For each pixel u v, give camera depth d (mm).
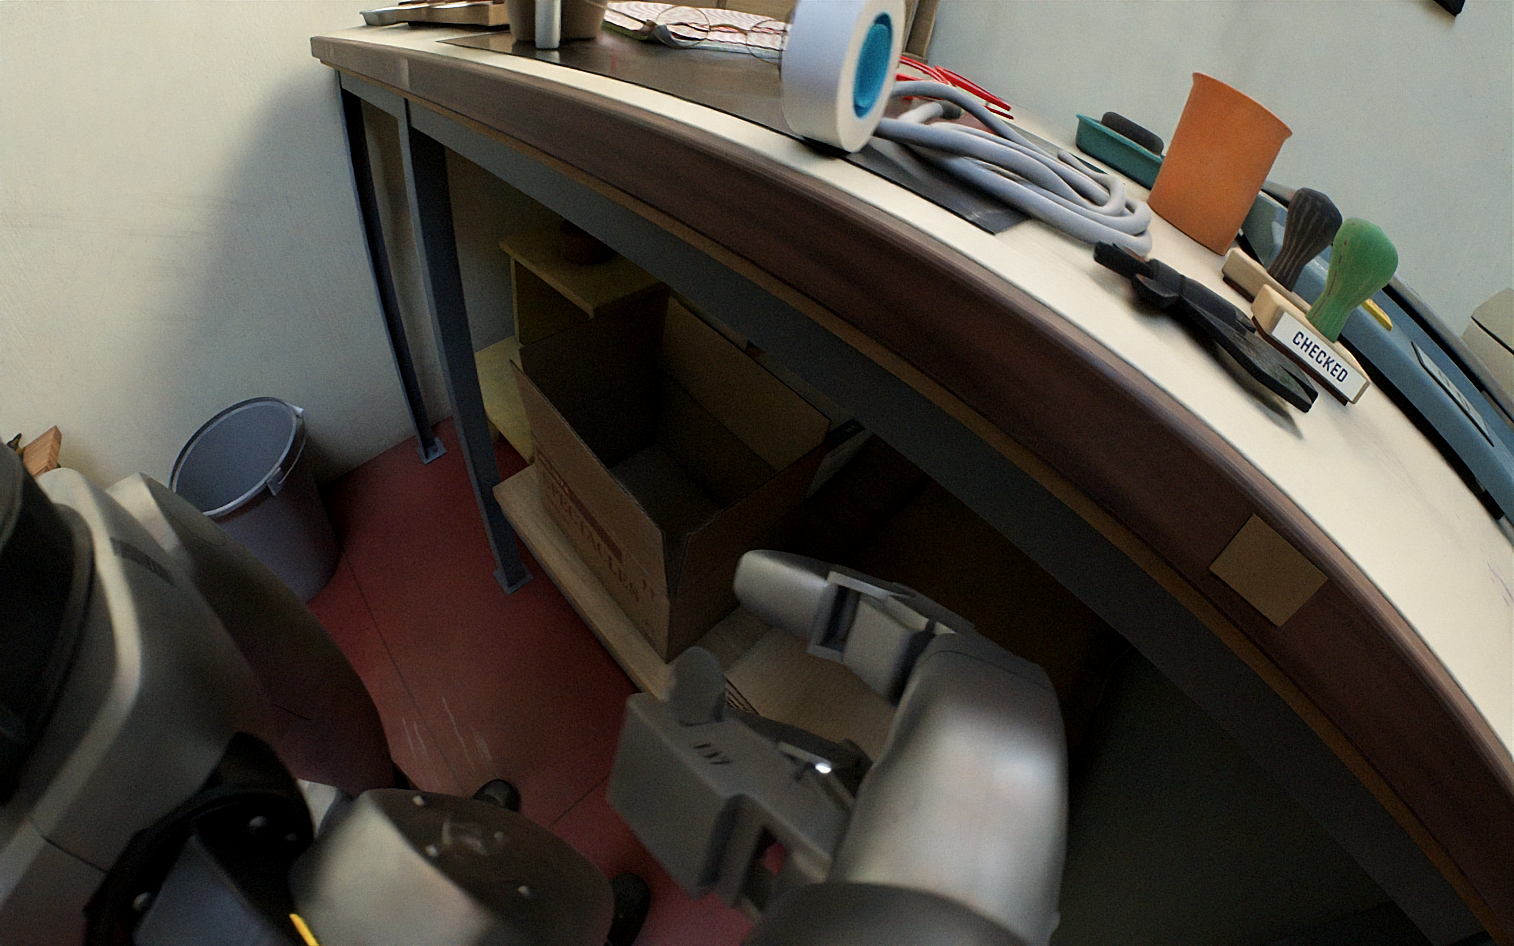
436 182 463
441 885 112
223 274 619
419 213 468
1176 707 499
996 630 669
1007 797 74
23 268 313
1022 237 146
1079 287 129
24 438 395
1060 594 726
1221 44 387
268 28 468
